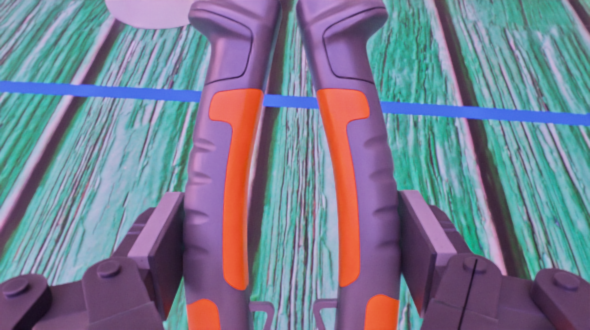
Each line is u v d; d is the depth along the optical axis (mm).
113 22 483
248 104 118
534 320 86
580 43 484
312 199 342
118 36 467
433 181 356
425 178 358
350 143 118
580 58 467
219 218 116
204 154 117
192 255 118
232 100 117
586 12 526
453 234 113
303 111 403
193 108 401
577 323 76
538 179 361
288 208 336
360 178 118
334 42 119
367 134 118
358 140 118
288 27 485
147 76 427
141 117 392
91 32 470
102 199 337
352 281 118
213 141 117
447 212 338
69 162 358
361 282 117
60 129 381
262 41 118
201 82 424
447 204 343
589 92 432
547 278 88
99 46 455
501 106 415
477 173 363
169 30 476
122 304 81
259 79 120
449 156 374
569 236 327
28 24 478
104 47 454
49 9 497
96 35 467
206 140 118
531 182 359
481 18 508
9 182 344
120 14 472
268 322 122
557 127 400
